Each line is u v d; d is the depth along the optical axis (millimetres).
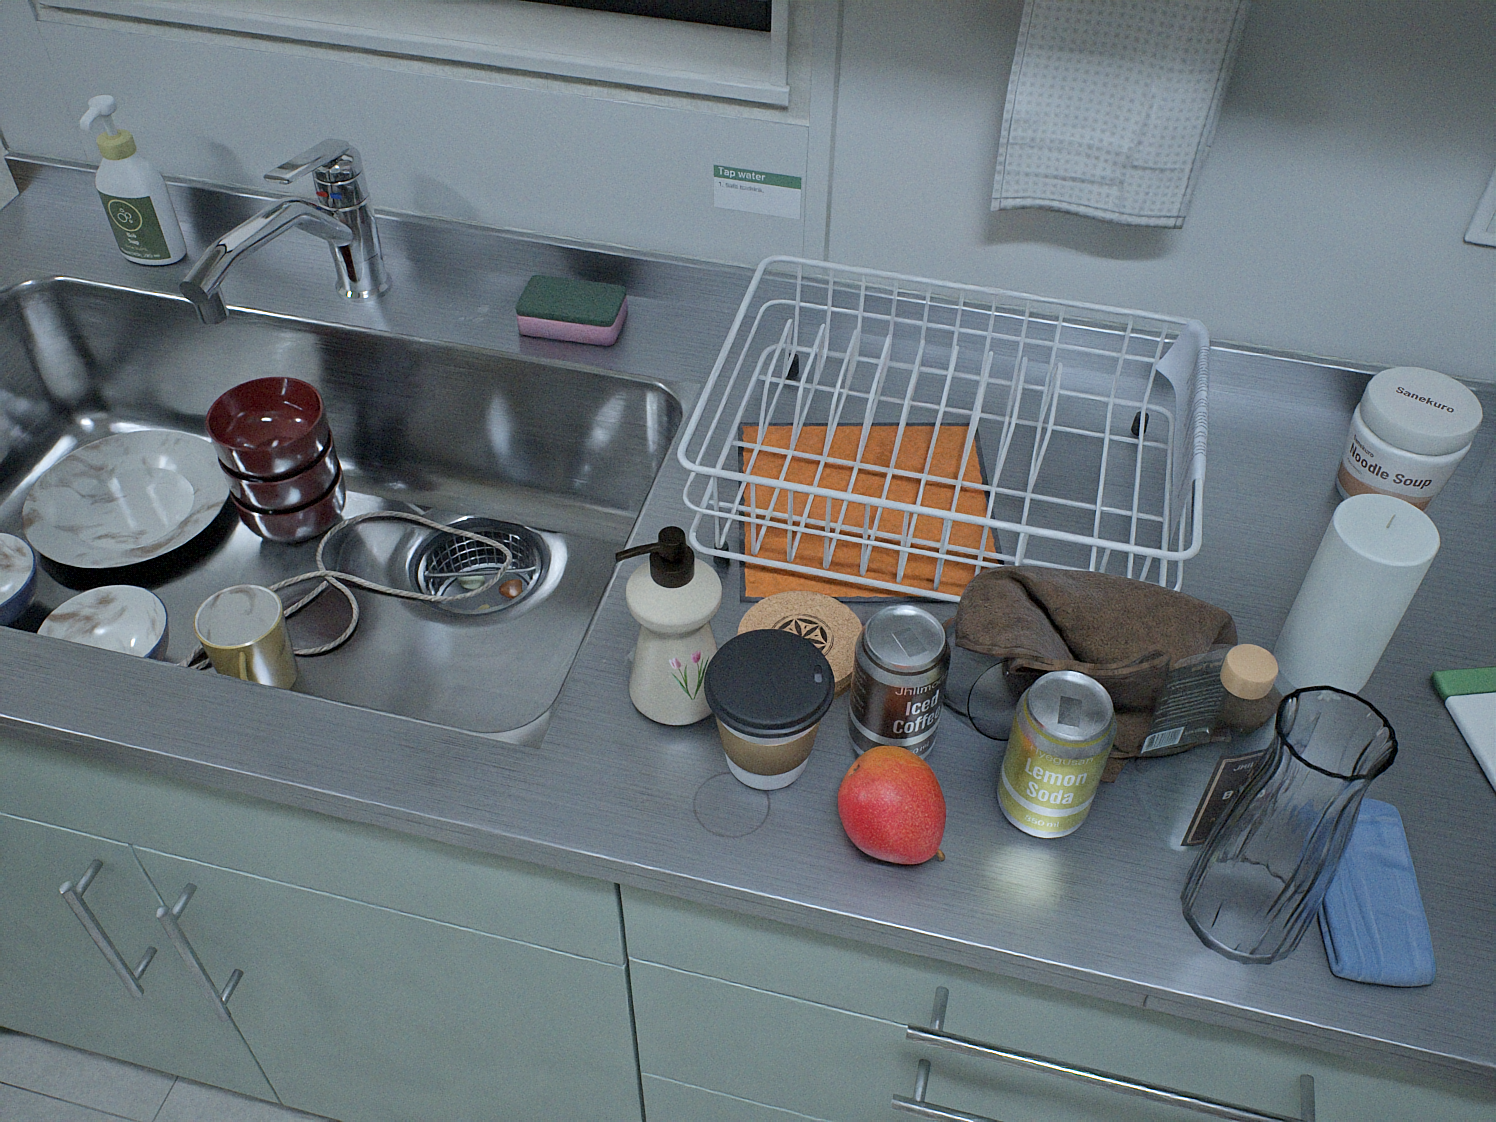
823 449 1240
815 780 993
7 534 1337
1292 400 1293
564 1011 1191
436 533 1440
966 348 1345
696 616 939
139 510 1442
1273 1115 926
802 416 1240
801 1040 1112
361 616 1349
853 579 1100
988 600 970
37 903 1325
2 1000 1566
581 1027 1206
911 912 920
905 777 910
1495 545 1168
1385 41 1058
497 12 1308
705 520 1178
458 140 1339
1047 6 1045
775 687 925
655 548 919
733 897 940
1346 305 1224
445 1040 1309
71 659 1064
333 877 1118
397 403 1414
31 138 1476
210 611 1249
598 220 1364
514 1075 1328
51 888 1289
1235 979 889
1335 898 906
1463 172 1114
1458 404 1133
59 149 1477
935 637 933
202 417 1504
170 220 1408
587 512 1442
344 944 1209
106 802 1127
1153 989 886
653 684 993
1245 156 1151
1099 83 1080
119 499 1453
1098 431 1265
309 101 1351
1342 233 1177
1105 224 1227
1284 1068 950
